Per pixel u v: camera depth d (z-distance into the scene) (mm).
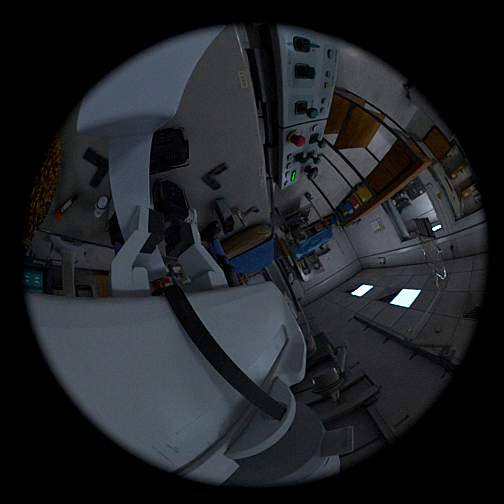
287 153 269
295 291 5169
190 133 143
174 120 106
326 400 772
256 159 269
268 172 360
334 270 5033
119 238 201
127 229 51
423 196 2211
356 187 3111
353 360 1254
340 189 2810
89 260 852
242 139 200
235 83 80
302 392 1180
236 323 54
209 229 451
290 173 360
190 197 291
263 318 77
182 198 232
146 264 59
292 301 2645
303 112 154
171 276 521
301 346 87
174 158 109
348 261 4977
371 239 3645
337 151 707
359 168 1979
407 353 593
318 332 2519
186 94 73
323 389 572
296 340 95
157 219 53
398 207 3986
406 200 3249
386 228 2743
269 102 140
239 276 4884
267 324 77
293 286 5207
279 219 3111
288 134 209
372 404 355
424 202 2283
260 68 60
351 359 1302
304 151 286
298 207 2890
